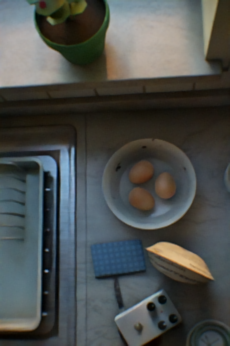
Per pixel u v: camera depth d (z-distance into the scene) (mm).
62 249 868
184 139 886
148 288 836
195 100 855
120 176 878
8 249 881
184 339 810
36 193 898
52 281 864
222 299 816
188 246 843
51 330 844
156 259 695
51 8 592
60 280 856
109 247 844
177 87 822
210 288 822
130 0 761
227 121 883
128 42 745
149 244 852
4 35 776
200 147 879
